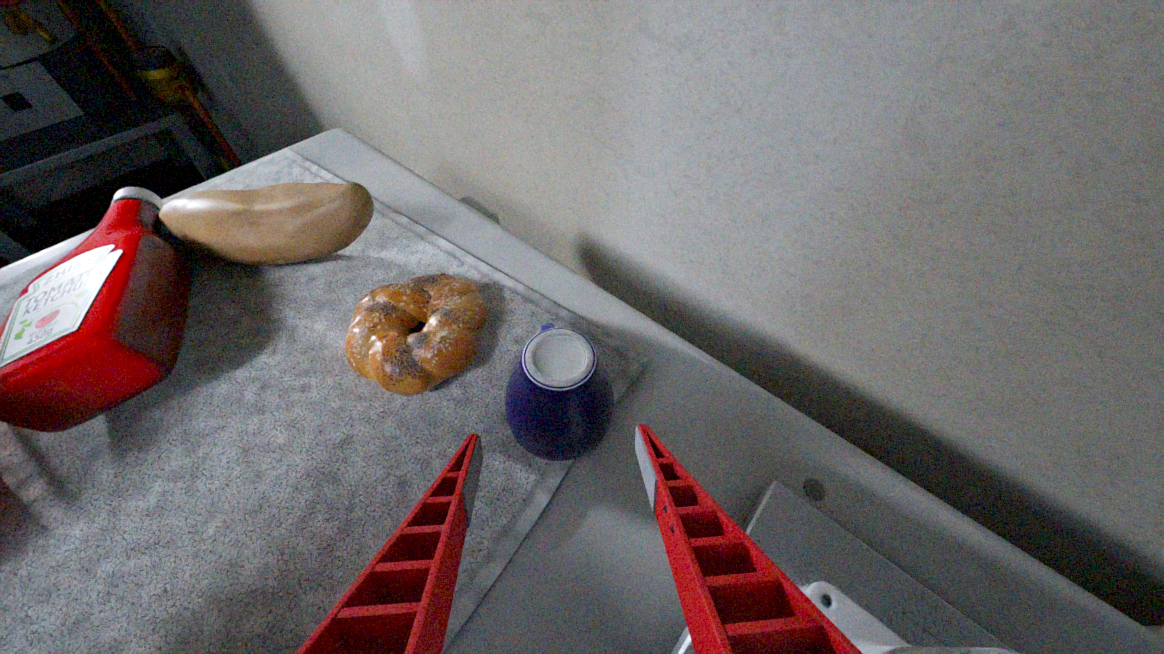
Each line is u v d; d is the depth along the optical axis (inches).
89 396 8.51
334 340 11.13
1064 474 11.96
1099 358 9.76
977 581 8.52
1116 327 9.21
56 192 63.25
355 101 25.46
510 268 13.24
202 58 39.85
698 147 13.04
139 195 12.70
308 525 8.44
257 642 7.27
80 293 8.86
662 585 8.25
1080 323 9.59
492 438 9.72
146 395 9.94
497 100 17.48
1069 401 10.73
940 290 11.12
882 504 9.38
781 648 4.02
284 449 9.33
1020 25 7.48
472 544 8.38
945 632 7.43
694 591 4.47
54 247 12.92
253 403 9.95
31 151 44.64
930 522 9.19
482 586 7.96
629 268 18.76
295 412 9.87
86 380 8.29
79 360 8.01
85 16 56.76
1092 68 7.25
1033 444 12.02
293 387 10.25
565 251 21.11
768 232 13.31
